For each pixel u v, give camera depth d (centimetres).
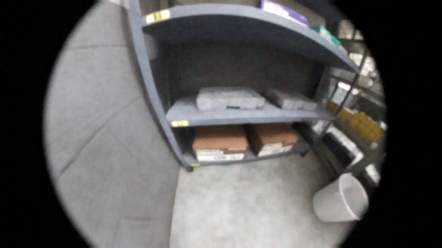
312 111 43.8
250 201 50.3
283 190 52.3
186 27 21.8
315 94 62.4
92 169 10.9
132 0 7.9
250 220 40.7
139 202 23.0
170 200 45.6
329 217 21.8
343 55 15.1
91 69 9.9
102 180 12.7
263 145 54.3
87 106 10.7
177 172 64.4
